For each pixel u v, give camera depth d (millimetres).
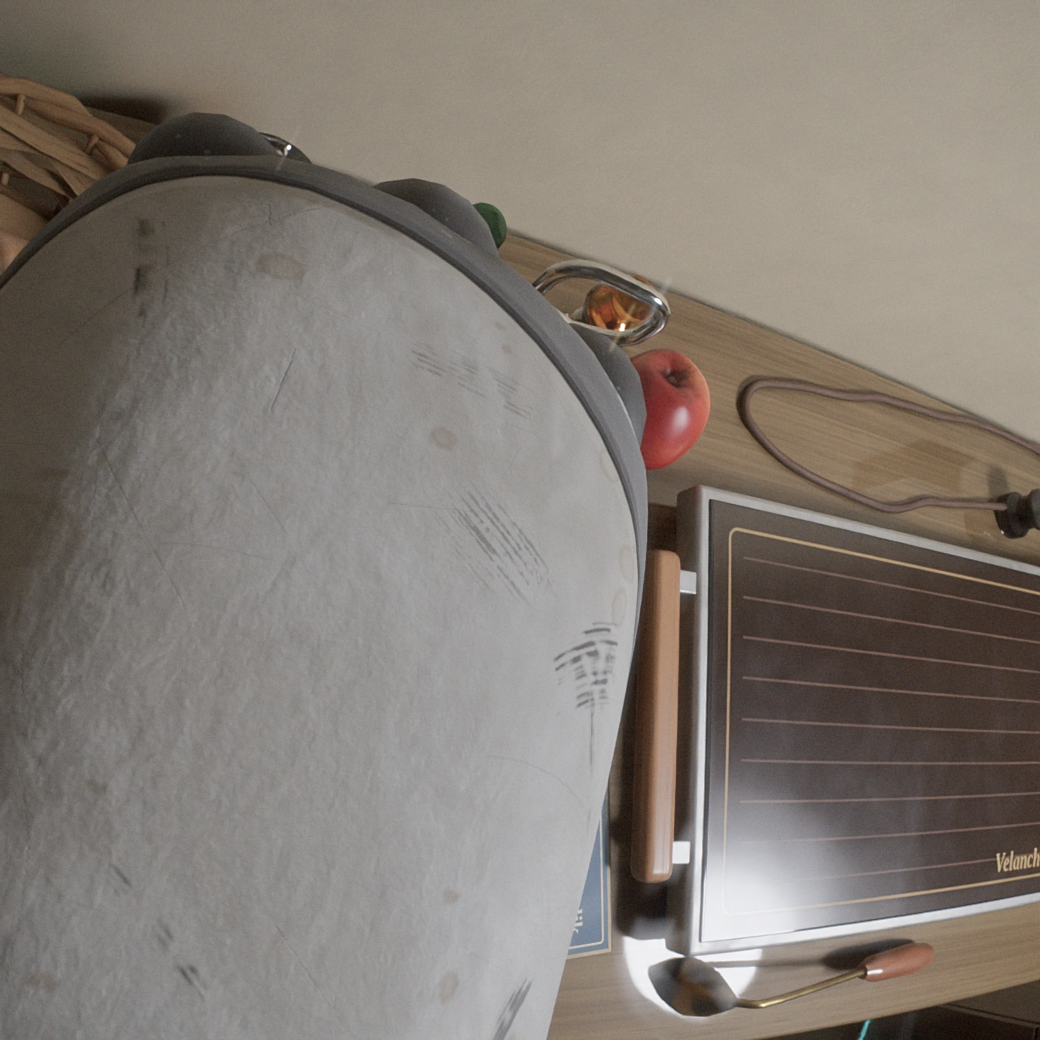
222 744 54
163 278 64
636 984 500
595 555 79
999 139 427
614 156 488
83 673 51
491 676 67
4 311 63
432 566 67
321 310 69
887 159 460
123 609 54
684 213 535
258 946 51
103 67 428
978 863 597
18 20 388
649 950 507
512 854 65
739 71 412
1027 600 664
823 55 393
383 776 59
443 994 58
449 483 70
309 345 67
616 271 303
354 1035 53
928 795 580
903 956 570
